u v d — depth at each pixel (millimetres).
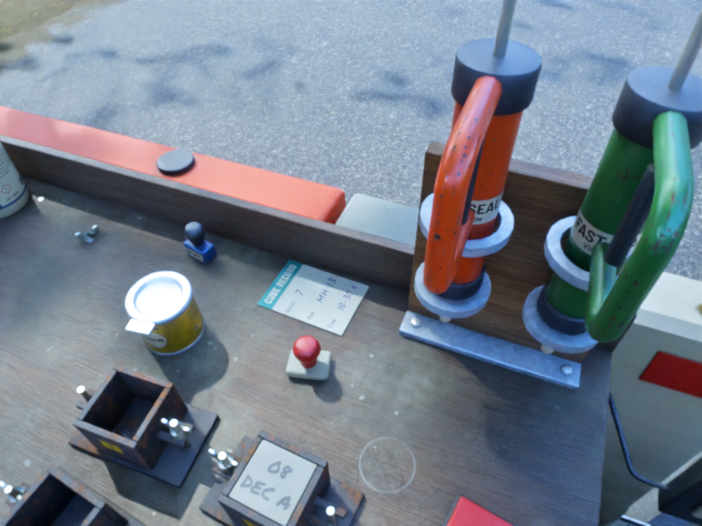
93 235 883
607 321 338
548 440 625
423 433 635
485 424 642
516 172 520
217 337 740
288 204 1068
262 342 733
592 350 716
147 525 560
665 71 365
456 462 608
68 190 986
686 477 717
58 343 734
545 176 514
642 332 876
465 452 617
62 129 1293
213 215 852
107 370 702
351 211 1050
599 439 624
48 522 546
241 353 720
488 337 720
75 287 810
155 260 850
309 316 761
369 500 579
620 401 1007
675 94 341
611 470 1145
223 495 511
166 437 587
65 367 705
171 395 602
